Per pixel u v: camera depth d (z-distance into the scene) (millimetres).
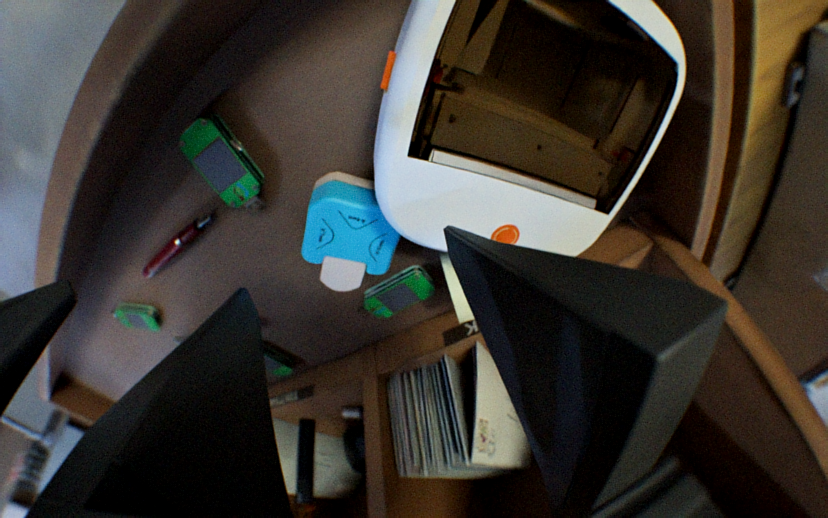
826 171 91
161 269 193
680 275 172
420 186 109
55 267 100
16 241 130
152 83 78
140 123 98
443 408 226
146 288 203
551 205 122
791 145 118
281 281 222
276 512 56
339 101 140
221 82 118
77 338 238
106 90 59
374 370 270
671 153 149
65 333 208
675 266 175
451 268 189
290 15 104
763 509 84
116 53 53
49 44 61
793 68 78
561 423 51
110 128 74
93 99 59
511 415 282
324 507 393
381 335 289
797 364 161
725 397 140
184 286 209
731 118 132
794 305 161
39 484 1474
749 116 115
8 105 65
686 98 110
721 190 179
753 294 229
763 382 96
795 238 145
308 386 301
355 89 137
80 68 81
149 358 281
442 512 226
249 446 60
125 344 256
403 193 111
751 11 68
